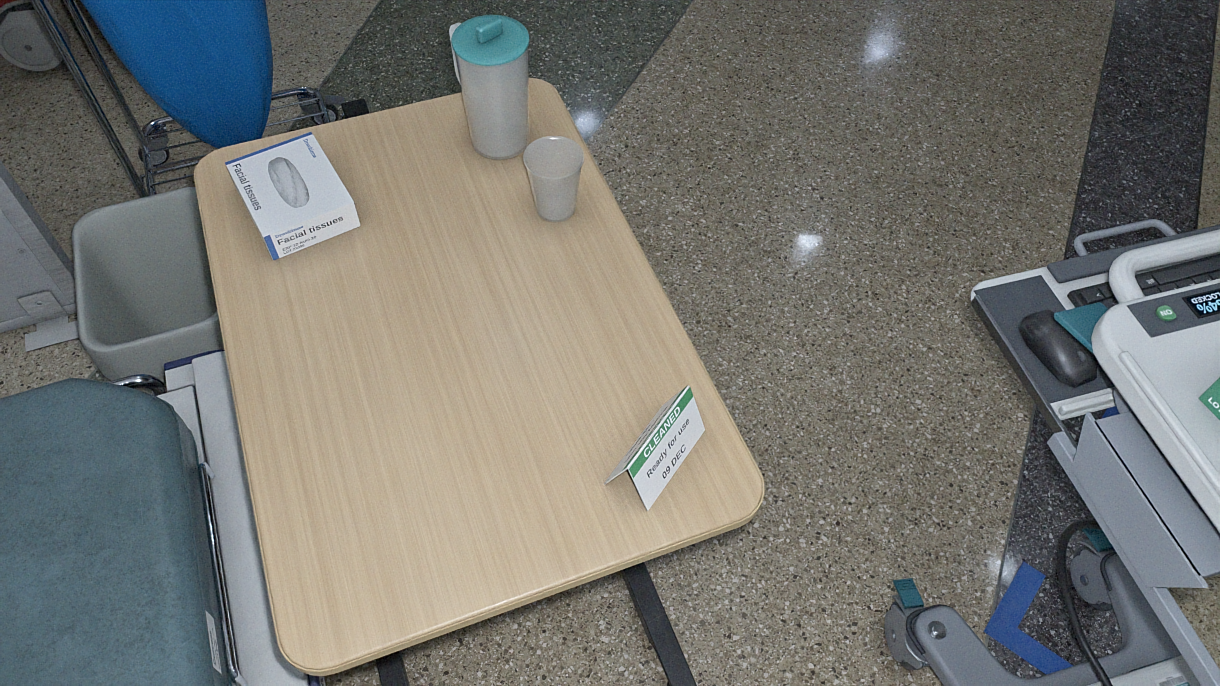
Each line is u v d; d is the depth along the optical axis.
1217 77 2.769
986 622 1.799
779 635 1.777
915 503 1.943
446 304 1.134
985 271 2.315
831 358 2.154
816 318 2.220
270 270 1.160
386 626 0.904
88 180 2.443
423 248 1.185
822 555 1.873
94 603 1.125
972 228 2.398
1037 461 2.006
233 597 1.261
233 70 1.975
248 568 1.285
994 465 1.999
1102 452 0.973
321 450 1.015
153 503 1.203
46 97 2.628
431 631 0.905
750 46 2.816
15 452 1.241
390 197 1.236
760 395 2.092
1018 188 2.485
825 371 2.132
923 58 2.797
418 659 1.740
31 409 1.280
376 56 2.758
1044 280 1.195
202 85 1.984
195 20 1.843
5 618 1.112
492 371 1.078
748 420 2.053
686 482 1.000
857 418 2.061
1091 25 2.906
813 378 2.121
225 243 1.185
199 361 1.483
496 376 1.074
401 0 2.920
